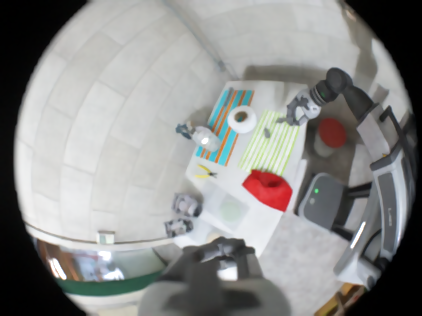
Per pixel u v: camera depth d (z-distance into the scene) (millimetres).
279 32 435
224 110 807
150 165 690
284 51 564
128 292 550
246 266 77
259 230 496
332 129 802
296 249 926
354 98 119
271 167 560
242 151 660
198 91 825
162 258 1672
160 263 1543
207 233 608
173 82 647
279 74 797
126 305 452
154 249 1815
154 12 308
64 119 231
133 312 393
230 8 370
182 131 610
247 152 643
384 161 70
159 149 716
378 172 92
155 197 768
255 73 910
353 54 210
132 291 599
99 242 408
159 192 788
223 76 986
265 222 496
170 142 769
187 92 755
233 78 1085
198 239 619
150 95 566
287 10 246
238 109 687
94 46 200
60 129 223
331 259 639
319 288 511
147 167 676
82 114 307
